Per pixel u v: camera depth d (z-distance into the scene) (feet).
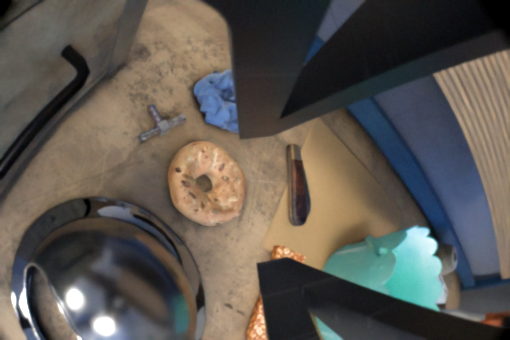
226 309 0.880
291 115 0.197
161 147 0.907
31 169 0.633
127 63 0.900
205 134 1.015
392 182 1.719
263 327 0.881
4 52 0.249
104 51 0.633
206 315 0.835
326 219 1.250
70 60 0.444
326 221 1.247
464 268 2.066
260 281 0.225
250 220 1.027
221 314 0.864
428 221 2.059
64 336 0.558
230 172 0.924
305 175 1.206
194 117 1.007
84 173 0.738
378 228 1.486
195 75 1.057
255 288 0.962
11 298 0.490
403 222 1.694
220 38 1.189
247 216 1.025
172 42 1.035
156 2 1.039
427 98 1.282
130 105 0.875
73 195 0.703
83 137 0.758
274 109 0.177
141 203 0.823
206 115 0.980
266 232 1.052
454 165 1.500
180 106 0.986
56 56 0.424
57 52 0.416
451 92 0.535
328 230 1.240
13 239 0.550
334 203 1.309
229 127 1.023
